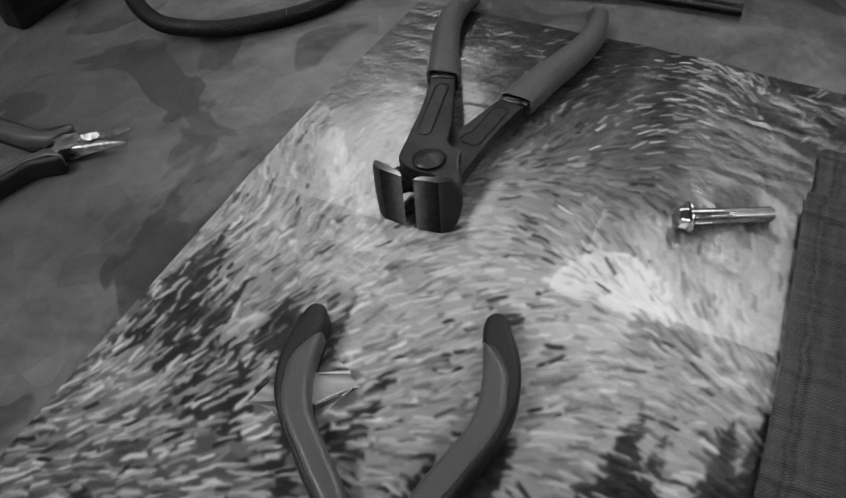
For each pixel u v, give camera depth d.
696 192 0.241
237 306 0.229
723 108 0.275
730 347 0.199
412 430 0.192
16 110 0.333
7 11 0.389
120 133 0.300
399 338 0.214
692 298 0.213
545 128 0.277
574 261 0.228
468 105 0.292
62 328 0.231
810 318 0.198
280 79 0.323
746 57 0.302
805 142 0.258
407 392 0.201
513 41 0.324
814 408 0.178
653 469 0.177
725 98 0.280
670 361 0.199
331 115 0.296
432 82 0.279
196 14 0.381
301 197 0.262
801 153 0.254
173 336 0.222
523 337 0.209
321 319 0.209
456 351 0.209
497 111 0.272
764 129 0.265
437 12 0.350
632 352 0.202
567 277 0.223
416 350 0.210
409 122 0.288
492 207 0.249
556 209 0.244
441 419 0.194
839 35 0.310
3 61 0.372
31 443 0.199
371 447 0.190
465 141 0.259
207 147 0.292
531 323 0.213
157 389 0.209
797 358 0.189
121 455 0.194
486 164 0.265
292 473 0.186
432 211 0.235
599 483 0.175
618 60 0.305
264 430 0.196
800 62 0.297
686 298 0.213
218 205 0.266
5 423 0.206
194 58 0.346
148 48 0.360
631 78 0.294
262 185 0.269
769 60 0.300
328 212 0.255
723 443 0.179
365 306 0.224
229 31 0.349
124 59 0.355
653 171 0.252
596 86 0.293
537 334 0.210
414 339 0.213
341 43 0.340
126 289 0.240
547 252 0.230
